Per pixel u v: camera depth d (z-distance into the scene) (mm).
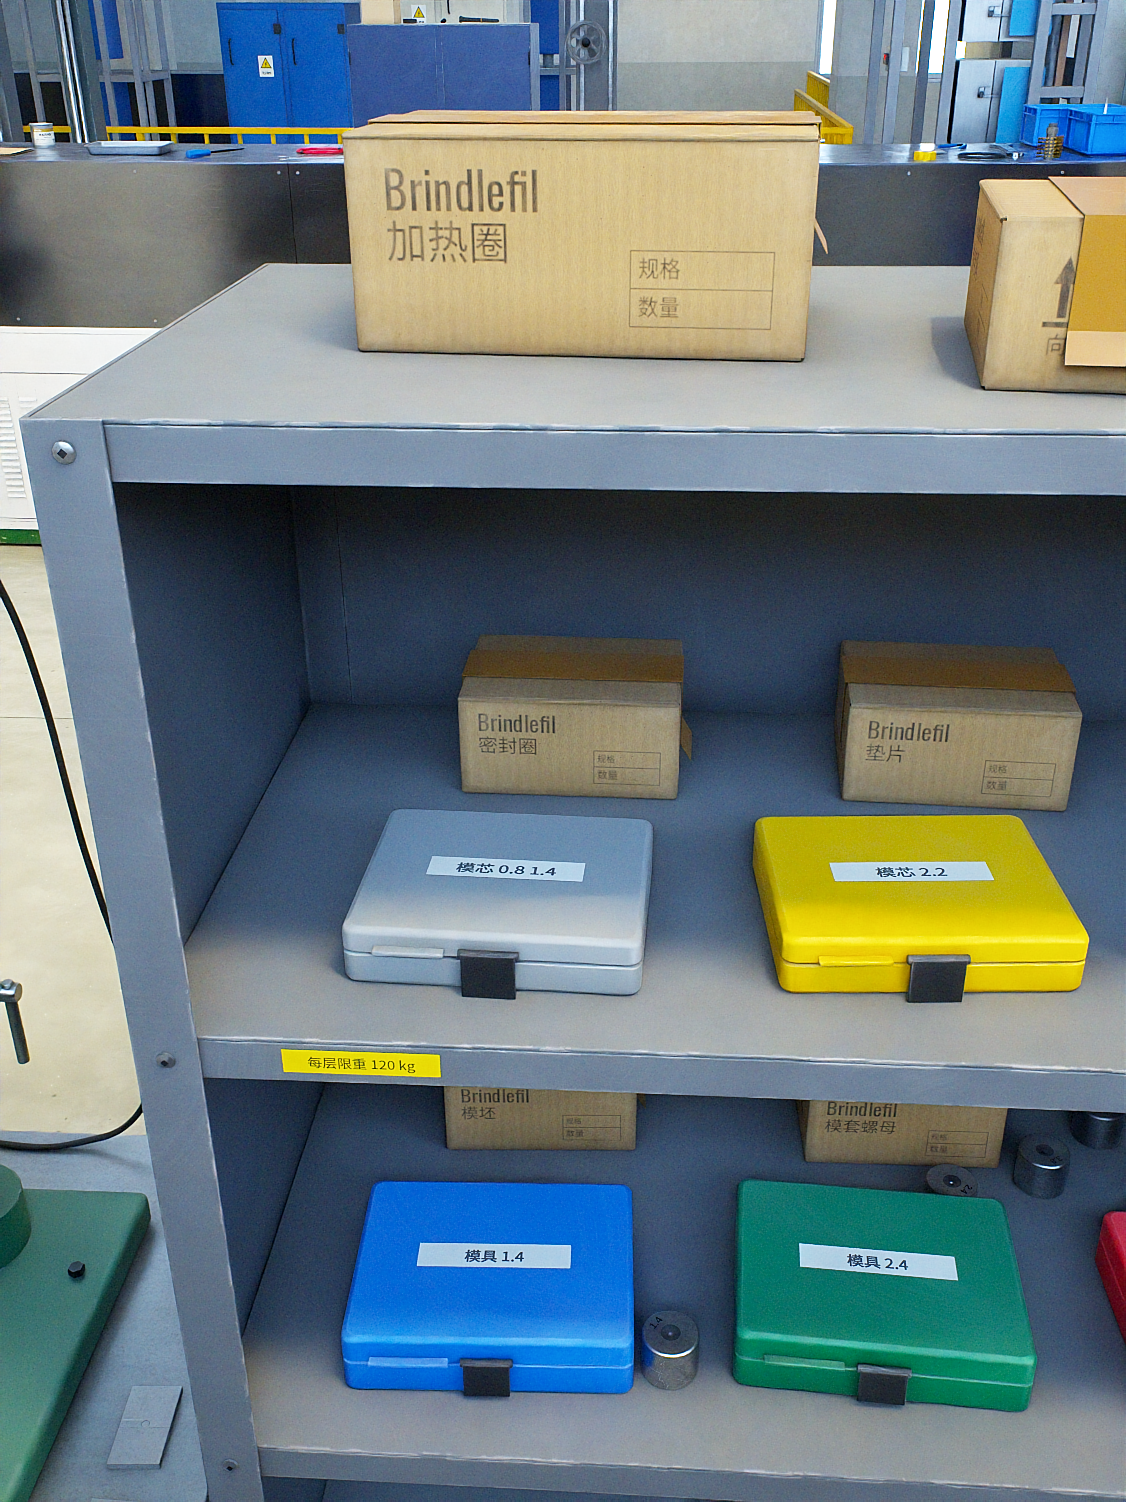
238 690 1008
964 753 1033
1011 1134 1244
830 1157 1209
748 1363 1007
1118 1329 1063
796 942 839
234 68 9237
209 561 937
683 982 867
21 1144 1433
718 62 14328
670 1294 1091
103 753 740
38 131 4975
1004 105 5307
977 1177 1199
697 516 1125
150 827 758
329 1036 823
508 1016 838
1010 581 1133
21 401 4980
